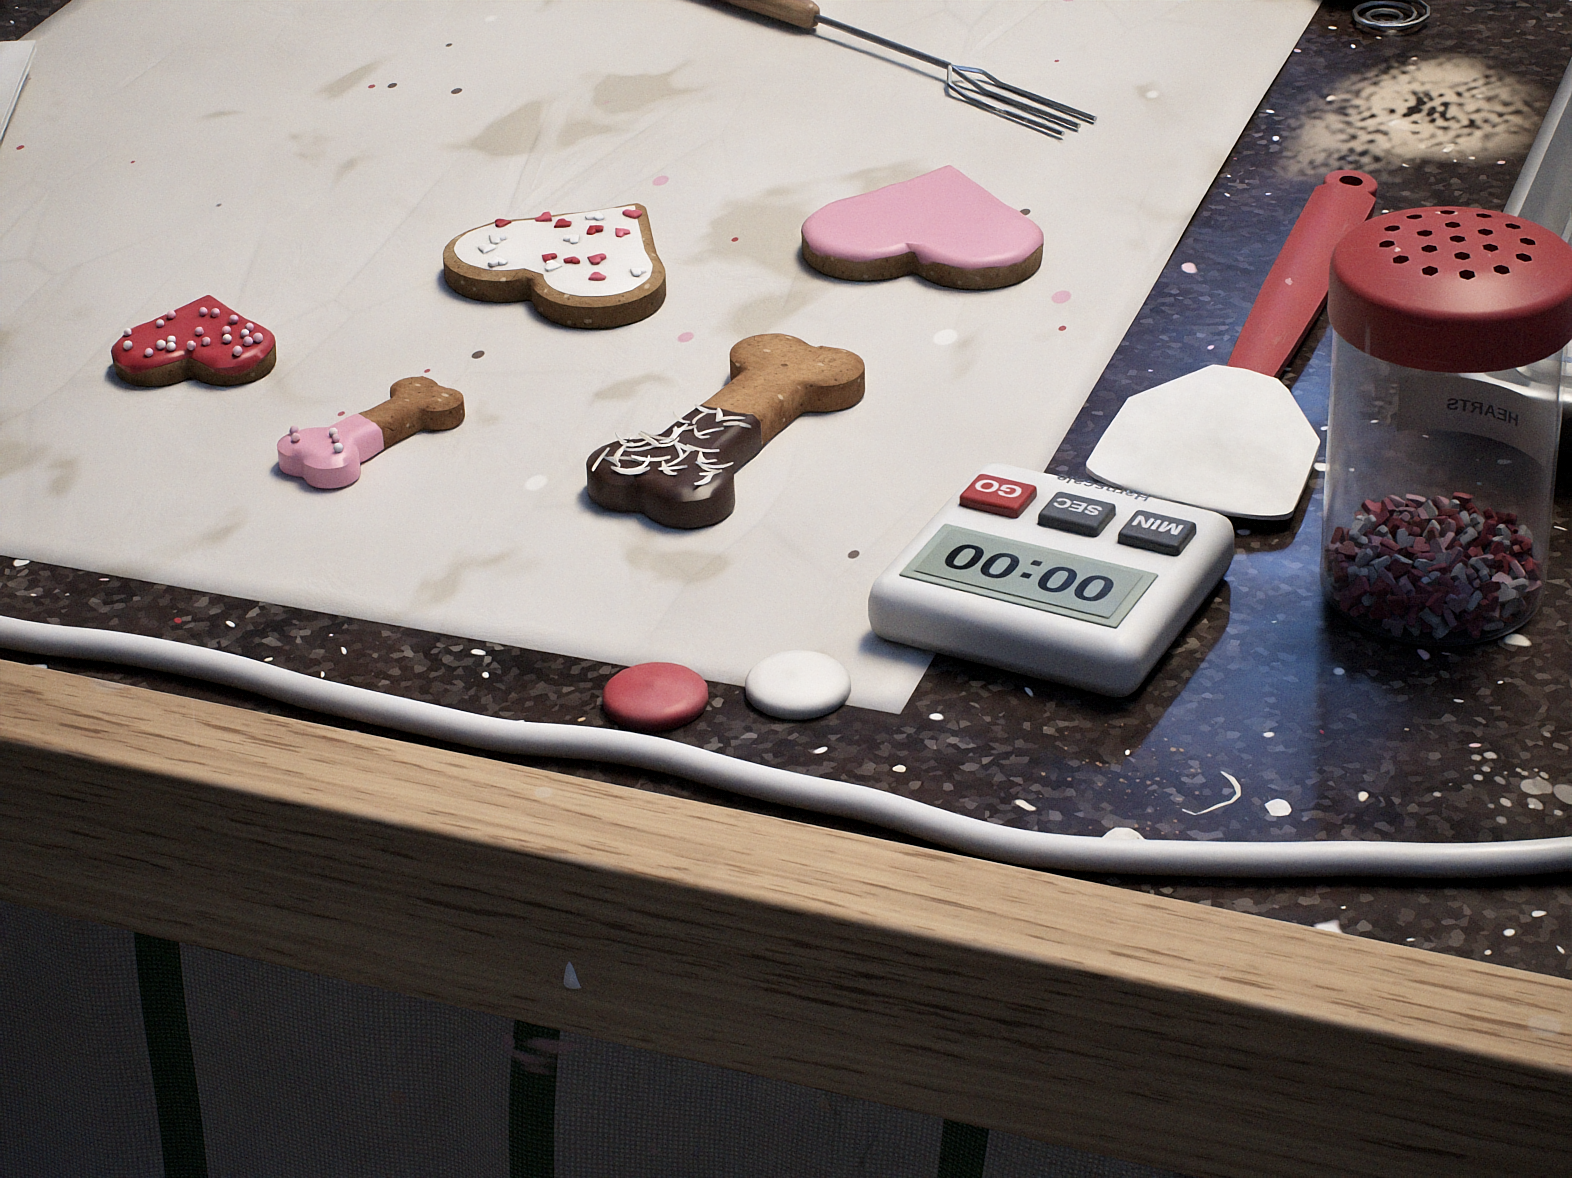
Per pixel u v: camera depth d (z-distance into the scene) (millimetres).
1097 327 973
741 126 1093
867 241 1001
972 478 872
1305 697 813
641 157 1075
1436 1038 698
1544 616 840
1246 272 999
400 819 773
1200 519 850
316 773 789
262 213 1051
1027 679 823
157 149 1091
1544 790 779
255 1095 988
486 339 978
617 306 978
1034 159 1067
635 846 762
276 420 942
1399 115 1086
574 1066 925
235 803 788
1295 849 751
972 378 950
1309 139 1074
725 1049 770
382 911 788
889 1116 903
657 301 988
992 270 990
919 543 845
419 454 924
